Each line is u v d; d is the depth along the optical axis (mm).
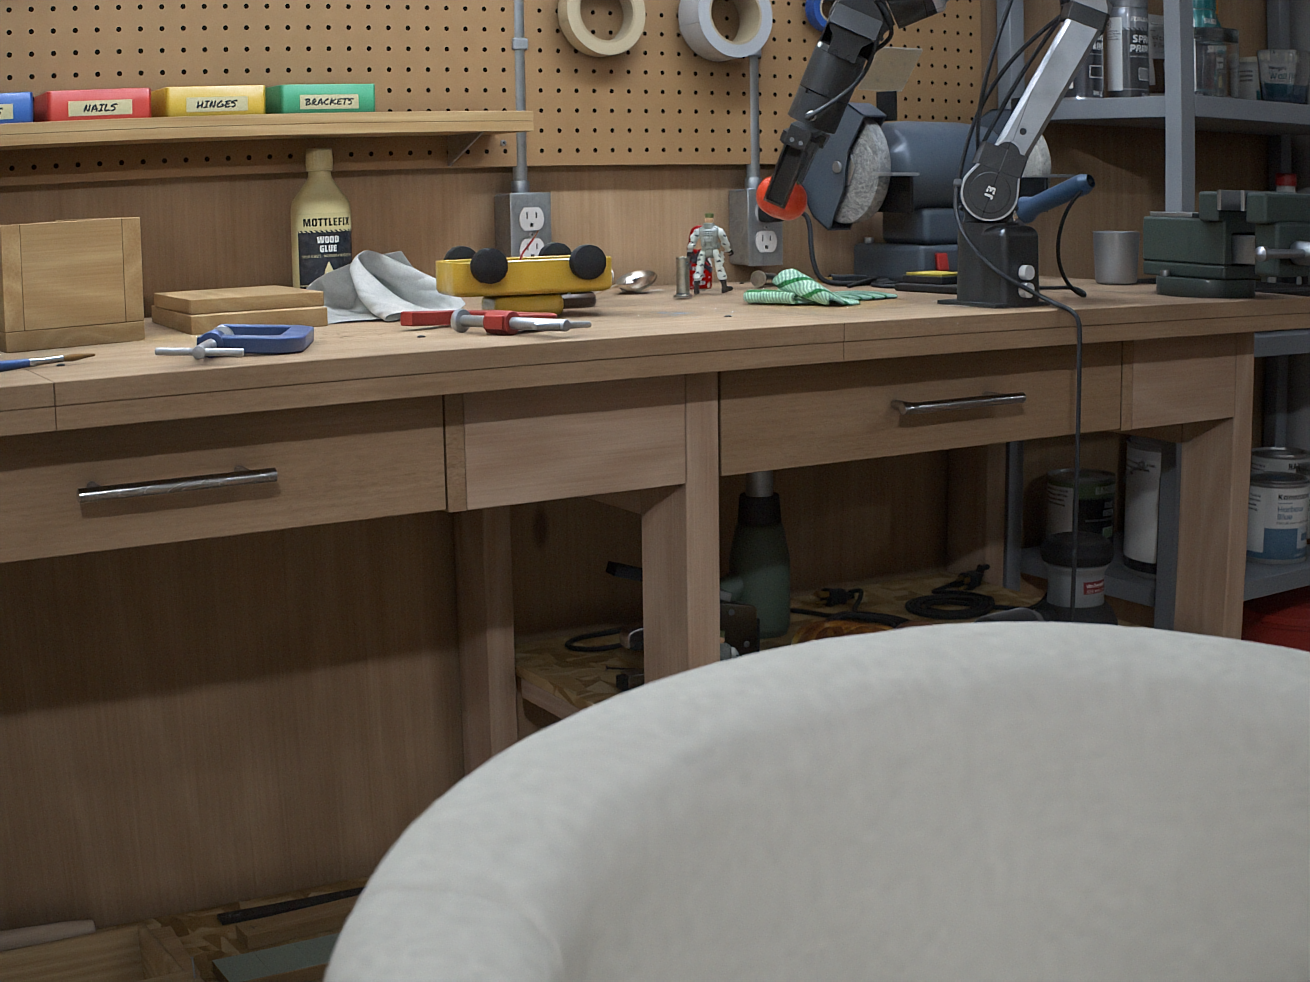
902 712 841
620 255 2198
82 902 1942
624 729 781
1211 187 2766
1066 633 902
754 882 790
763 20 2156
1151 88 2559
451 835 689
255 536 1997
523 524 2182
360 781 2114
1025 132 1765
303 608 2042
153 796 1974
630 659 2113
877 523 2484
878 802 832
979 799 852
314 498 1438
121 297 1550
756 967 791
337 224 1903
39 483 1312
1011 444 2551
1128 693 866
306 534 2031
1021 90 2465
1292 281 2707
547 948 640
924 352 1658
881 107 2168
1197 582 2119
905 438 1763
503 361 1424
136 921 1972
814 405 1696
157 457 1361
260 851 2056
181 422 1368
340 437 1443
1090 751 861
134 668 1941
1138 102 2276
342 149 1954
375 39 1953
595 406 1568
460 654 2149
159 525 1370
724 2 2191
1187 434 2109
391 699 2121
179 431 1368
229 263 1932
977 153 1814
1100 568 2109
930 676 859
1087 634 903
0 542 1302
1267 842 855
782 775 800
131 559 1921
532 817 707
